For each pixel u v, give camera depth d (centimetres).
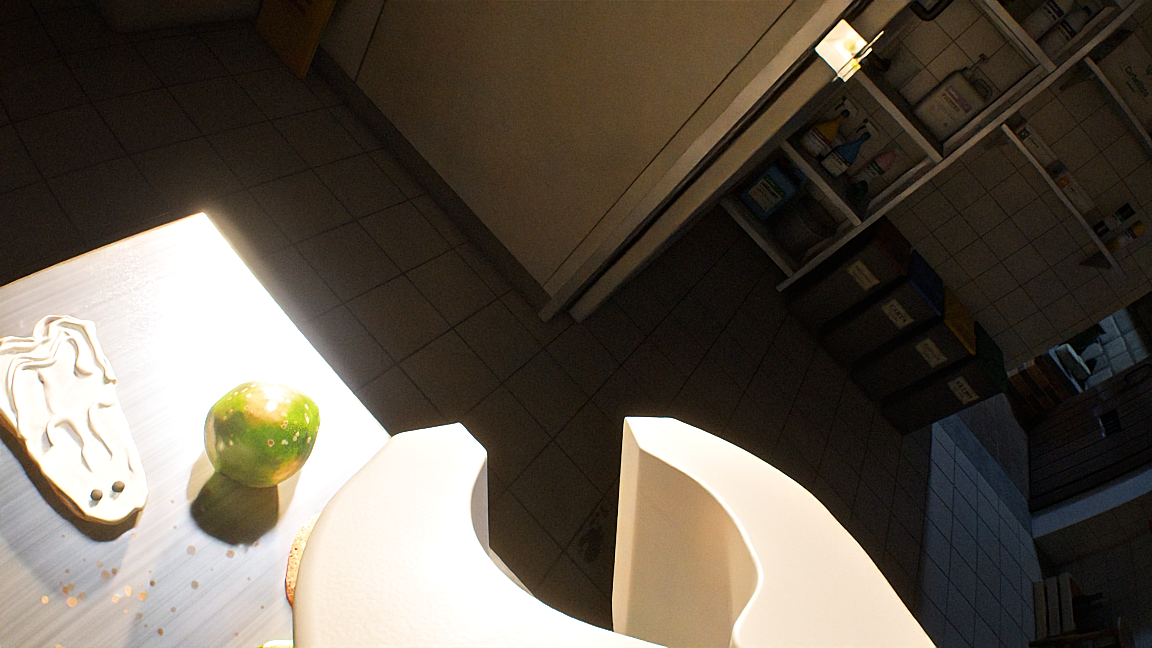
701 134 124.1
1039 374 376.6
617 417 168.6
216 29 164.9
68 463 22.5
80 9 139.9
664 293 216.8
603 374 175.2
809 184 276.5
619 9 121.3
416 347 144.1
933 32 221.5
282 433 25.0
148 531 23.8
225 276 32.5
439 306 155.1
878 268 233.2
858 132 254.7
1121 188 205.7
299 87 171.1
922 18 111.6
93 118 126.7
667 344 200.7
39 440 22.2
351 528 8.0
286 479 26.4
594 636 6.2
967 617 212.2
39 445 22.1
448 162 166.3
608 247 149.4
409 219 166.5
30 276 26.2
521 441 145.9
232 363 30.1
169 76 146.0
